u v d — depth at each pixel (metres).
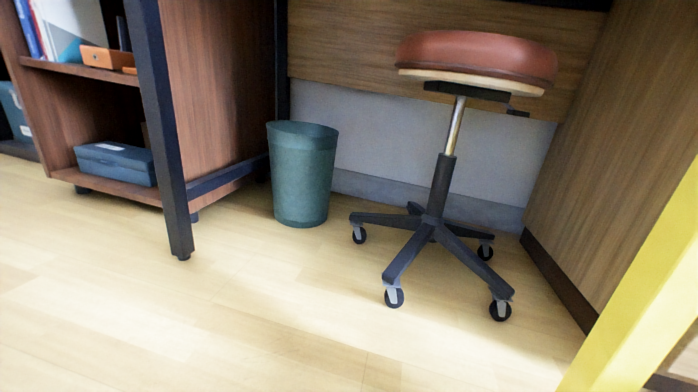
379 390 0.458
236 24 0.819
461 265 0.845
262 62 0.989
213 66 0.757
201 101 0.736
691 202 0.219
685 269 0.221
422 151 1.099
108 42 0.923
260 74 0.990
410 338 0.565
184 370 0.440
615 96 0.671
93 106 0.912
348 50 0.937
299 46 0.968
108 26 0.915
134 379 0.417
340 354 0.508
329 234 0.894
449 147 0.668
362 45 0.922
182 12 0.633
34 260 0.602
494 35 0.449
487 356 0.553
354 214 0.827
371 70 0.944
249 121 0.973
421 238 0.687
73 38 0.765
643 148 0.566
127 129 1.036
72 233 0.704
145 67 0.499
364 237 0.853
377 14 0.880
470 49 0.455
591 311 0.642
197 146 0.750
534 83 0.486
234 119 0.888
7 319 0.472
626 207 0.583
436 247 0.923
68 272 0.586
